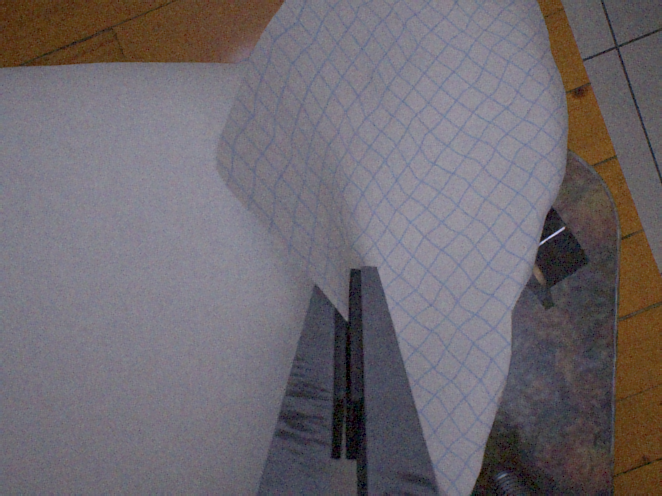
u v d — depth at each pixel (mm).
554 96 127
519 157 121
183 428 125
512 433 161
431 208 124
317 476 73
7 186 119
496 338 112
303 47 106
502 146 123
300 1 108
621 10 1052
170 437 125
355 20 118
